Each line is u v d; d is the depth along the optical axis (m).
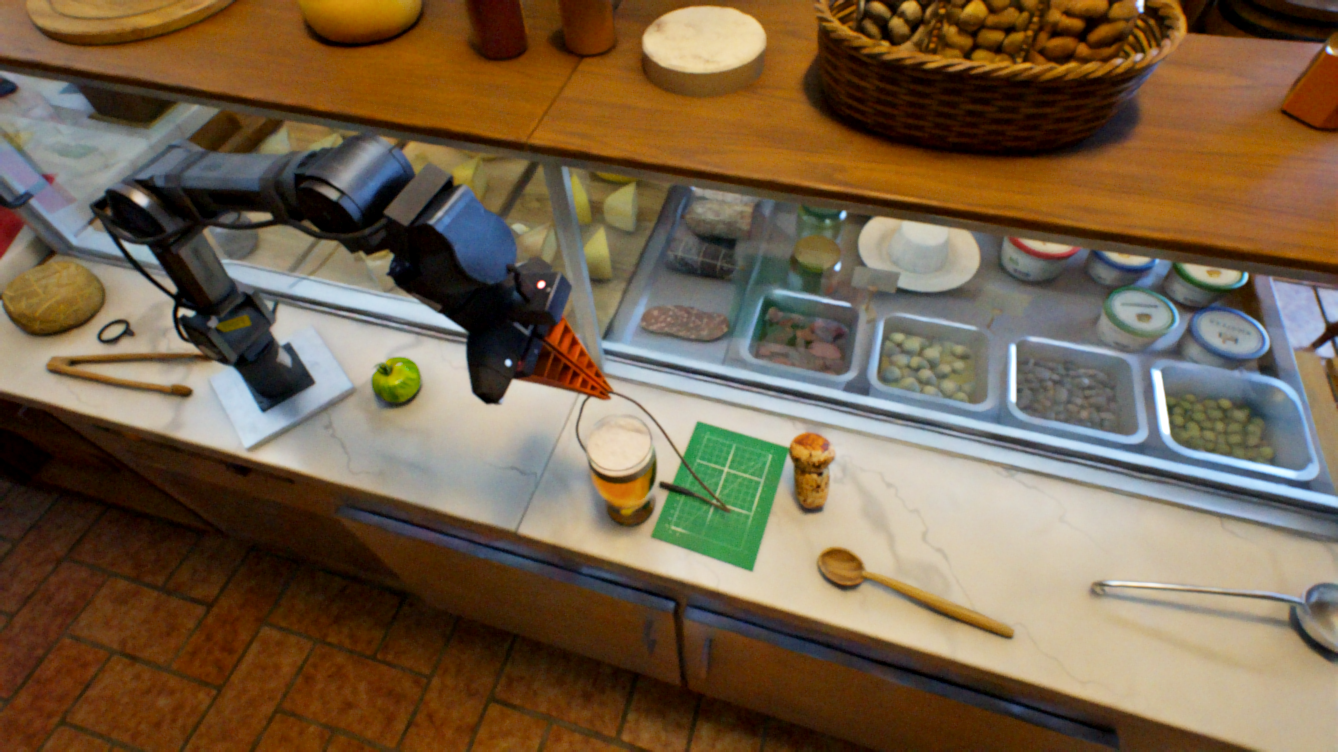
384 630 1.671
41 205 1.132
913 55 0.564
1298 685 0.724
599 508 0.874
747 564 0.820
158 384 1.010
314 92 0.734
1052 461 0.885
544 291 0.568
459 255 0.502
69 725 1.583
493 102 0.710
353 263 1.255
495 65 0.753
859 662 0.989
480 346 0.600
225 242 1.228
